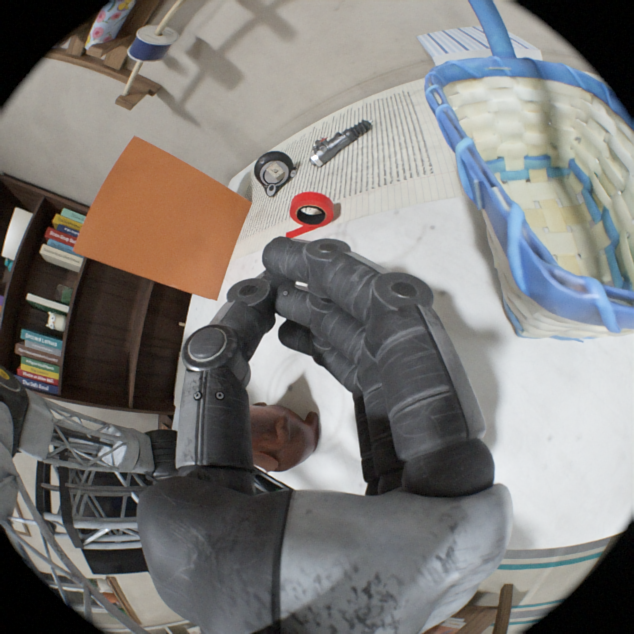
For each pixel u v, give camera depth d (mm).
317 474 195
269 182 337
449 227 173
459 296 158
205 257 364
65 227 554
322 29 169
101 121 277
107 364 892
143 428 1021
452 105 99
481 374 135
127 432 376
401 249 199
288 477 214
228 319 112
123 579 504
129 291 1004
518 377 117
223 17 128
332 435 197
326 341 144
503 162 123
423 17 106
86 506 514
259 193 406
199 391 83
